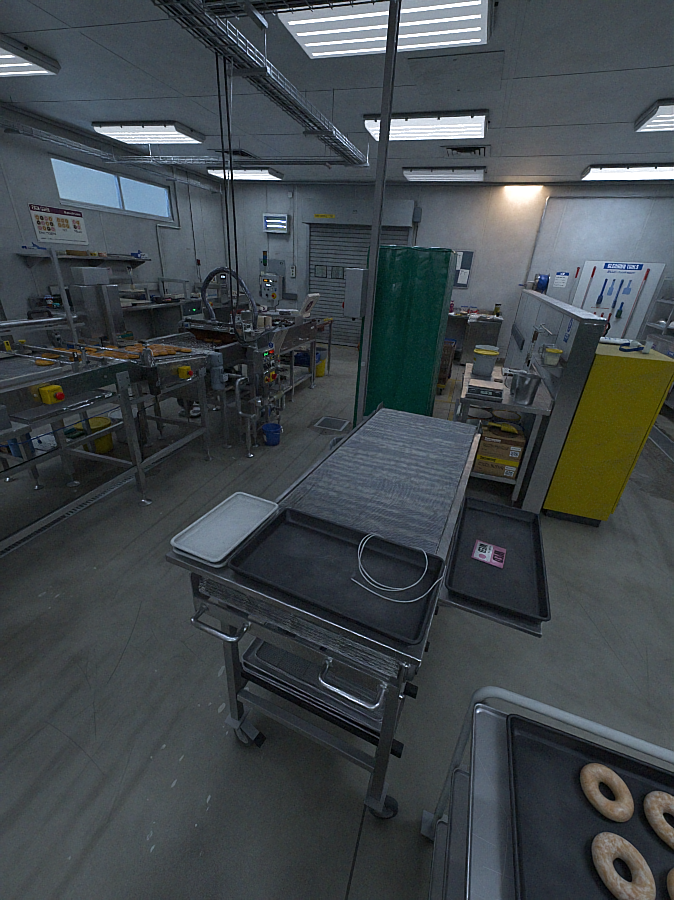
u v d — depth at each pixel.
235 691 1.352
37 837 1.233
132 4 2.452
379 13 2.204
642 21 2.323
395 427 2.113
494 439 2.866
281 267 8.314
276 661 1.395
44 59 3.206
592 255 6.625
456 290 7.467
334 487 1.514
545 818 0.747
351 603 0.871
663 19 2.301
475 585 1.114
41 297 5.144
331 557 1.002
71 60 3.259
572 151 4.753
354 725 1.246
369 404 3.005
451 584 1.108
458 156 5.135
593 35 2.470
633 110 3.528
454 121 3.757
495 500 3.137
